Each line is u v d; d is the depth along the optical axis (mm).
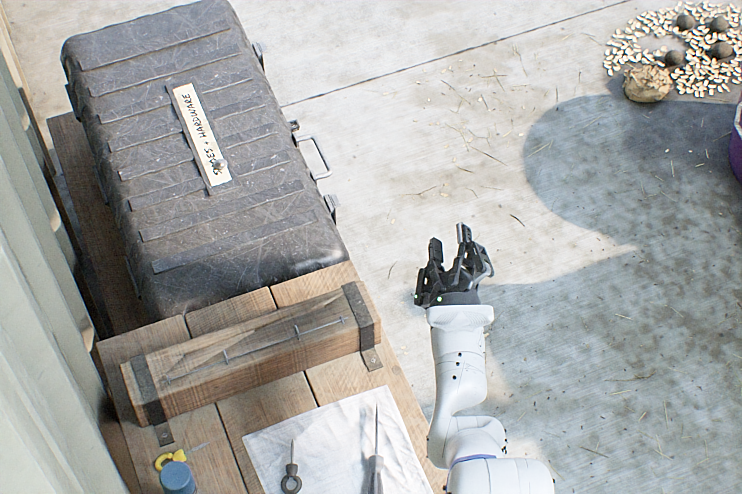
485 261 1645
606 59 3610
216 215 2465
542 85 3555
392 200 3328
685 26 3647
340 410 2041
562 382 3011
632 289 3160
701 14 3704
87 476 1538
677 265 3200
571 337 3082
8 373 1113
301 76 3585
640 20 3697
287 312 2047
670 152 3411
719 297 3144
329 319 2038
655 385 3004
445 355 1578
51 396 1354
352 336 2047
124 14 3734
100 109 2634
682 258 3212
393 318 3119
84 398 1955
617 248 3232
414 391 3001
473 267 1636
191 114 2613
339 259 2429
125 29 2766
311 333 2024
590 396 2989
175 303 2358
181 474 1821
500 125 3472
